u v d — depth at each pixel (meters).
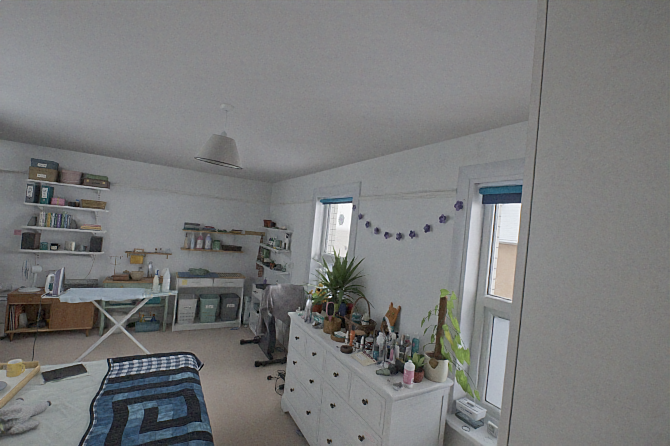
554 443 0.510
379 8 0.979
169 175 4.915
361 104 1.751
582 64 0.526
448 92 1.500
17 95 2.140
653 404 0.412
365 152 2.820
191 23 1.149
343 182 3.481
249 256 5.616
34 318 4.121
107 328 4.499
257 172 4.634
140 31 1.230
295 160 3.485
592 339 0.480
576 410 0.488
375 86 1.516
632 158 0.457
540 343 0.545
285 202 4.996
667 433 0.397
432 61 1.248
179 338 4.422
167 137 2.980
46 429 1.654
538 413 0.536
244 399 3.086
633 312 0.440
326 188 3.790
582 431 0.478
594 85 0.508
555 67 0.564
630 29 0.471
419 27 1.050
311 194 4.208
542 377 0.537
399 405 1.712
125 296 3.279
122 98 2.018
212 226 5.275
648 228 0.435
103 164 4.475
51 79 1.802
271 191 5.775
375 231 2.822
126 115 2.387
